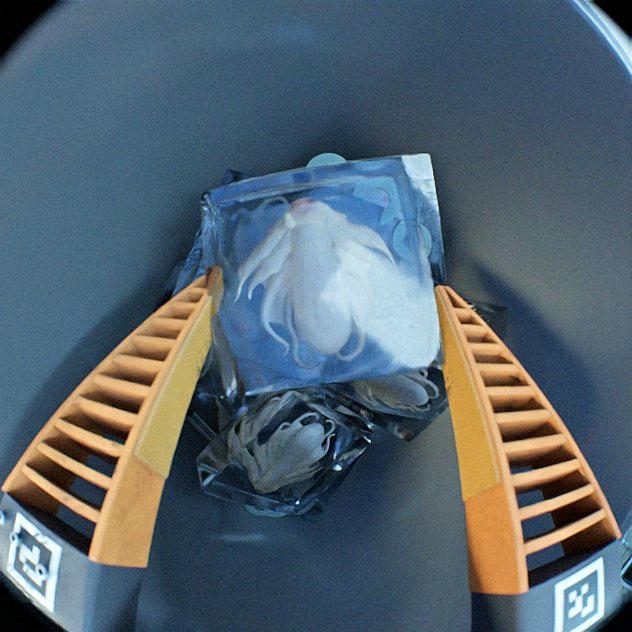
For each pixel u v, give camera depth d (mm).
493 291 189
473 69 75
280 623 91
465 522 146
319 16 59
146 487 51
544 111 75
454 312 90
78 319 98
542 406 62
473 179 141
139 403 63
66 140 50
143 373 68
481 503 52
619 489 75
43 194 54
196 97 80
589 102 54
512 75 68
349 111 119
